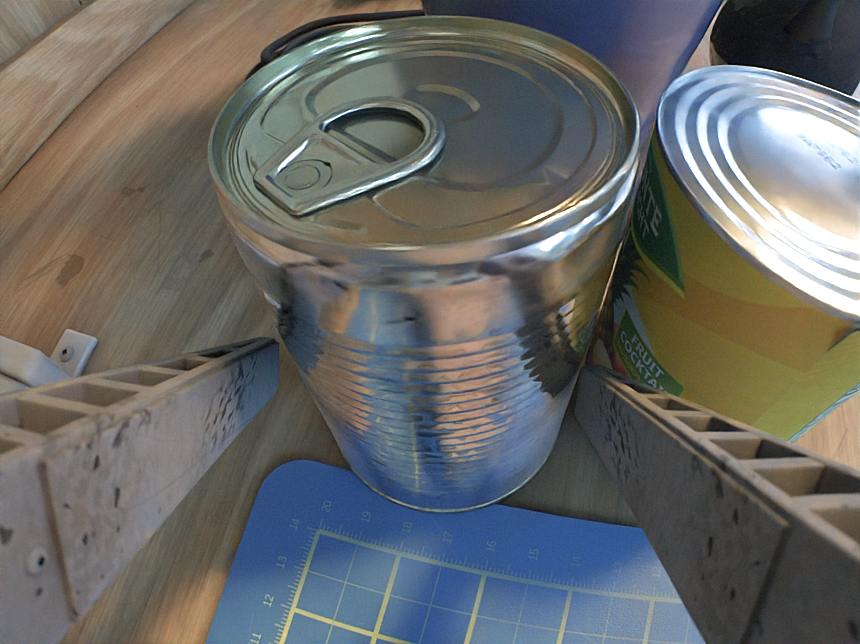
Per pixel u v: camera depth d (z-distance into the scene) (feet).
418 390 0.285
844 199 0.253
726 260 0.252
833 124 0.299
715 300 0.275
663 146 0.283
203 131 0.909
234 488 0.529
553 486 0.503
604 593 0.427
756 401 0.302
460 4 0.450
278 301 0.264
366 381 0.289
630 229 0.373
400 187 0.241
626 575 0.434
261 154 0.267
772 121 0.298
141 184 0.842
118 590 0.465
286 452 0.548
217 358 0.282
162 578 0.473
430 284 0.213
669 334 0.332
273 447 0.553
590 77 0.296
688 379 0.336
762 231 0.245
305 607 0.445
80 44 1.019
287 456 0.546
